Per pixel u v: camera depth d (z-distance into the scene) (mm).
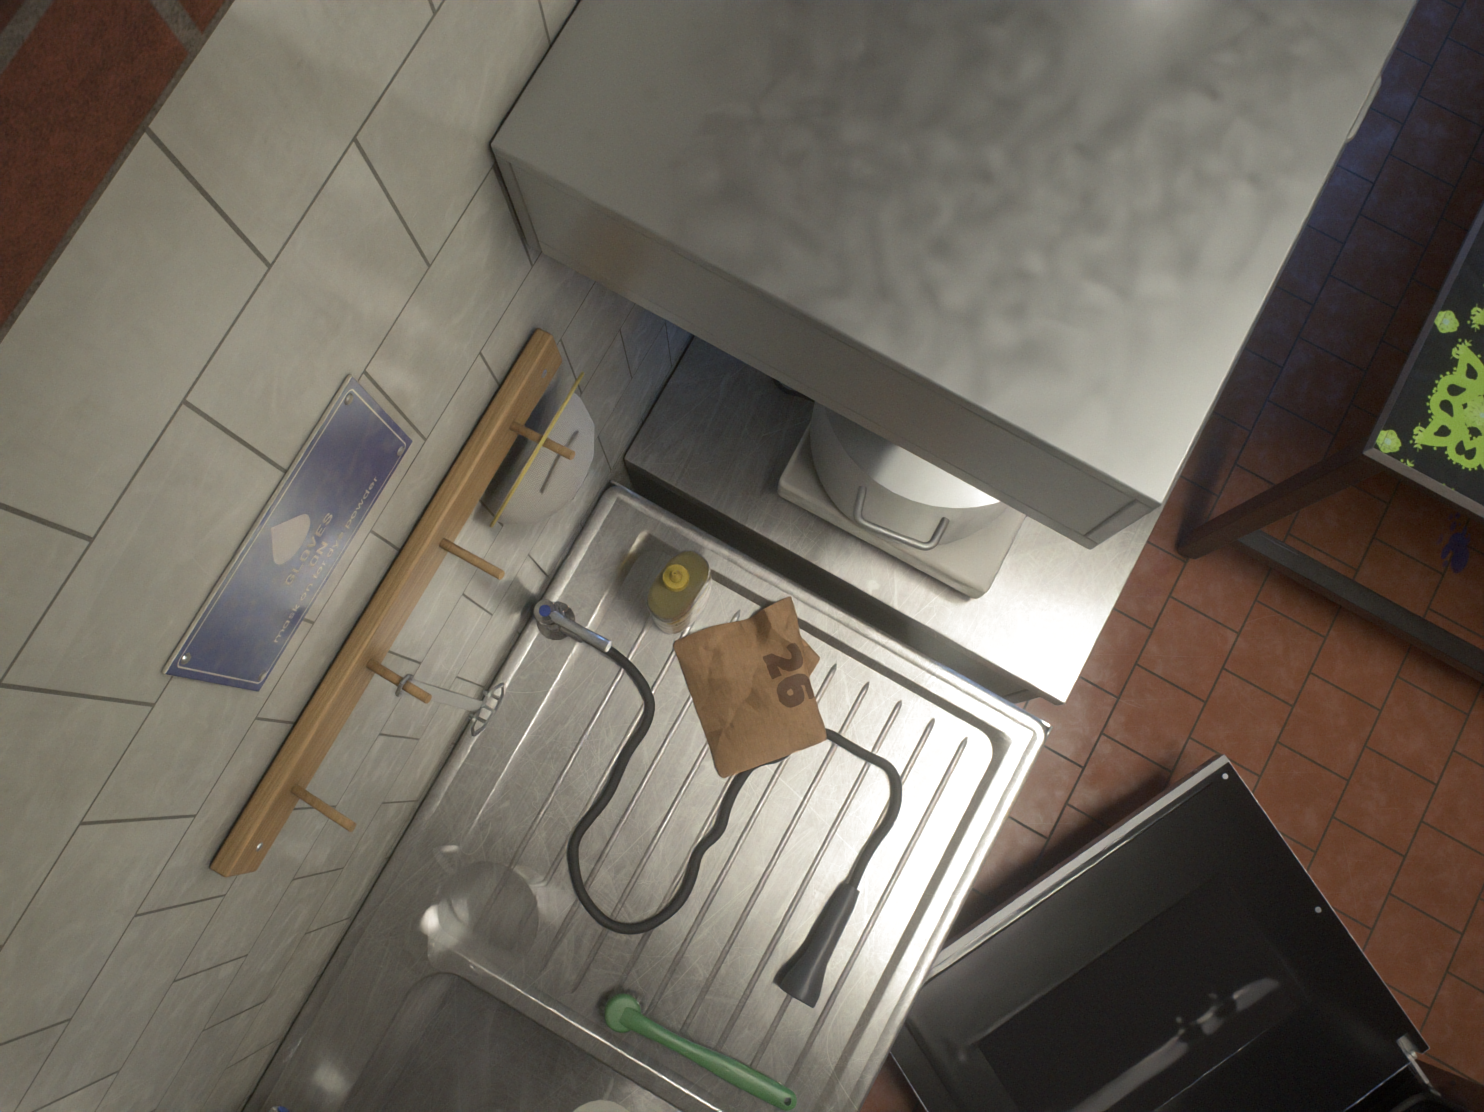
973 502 1194
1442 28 2603
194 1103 1204
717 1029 1414
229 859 904
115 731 675
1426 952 2283
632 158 729
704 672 1467
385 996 1415
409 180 669
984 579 1422
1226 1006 2004
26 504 507
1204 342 708
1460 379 1655
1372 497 2431
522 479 1019
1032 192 724
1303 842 2318
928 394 725
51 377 482
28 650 561
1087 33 742
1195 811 2056
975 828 1445
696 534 1504
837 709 1476
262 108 520
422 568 962
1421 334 1691
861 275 716
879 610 1550
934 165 727
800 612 1489
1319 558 2410
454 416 915
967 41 741
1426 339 1665
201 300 548
